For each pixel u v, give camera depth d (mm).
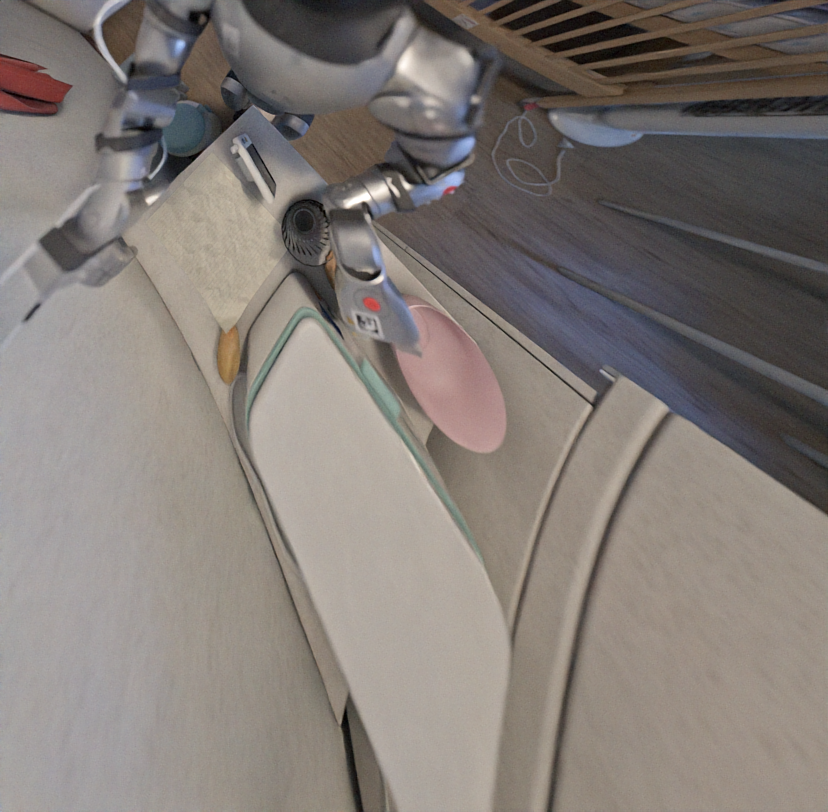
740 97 908
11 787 237
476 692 305
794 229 1204
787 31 808
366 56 175
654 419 353
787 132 986
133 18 1419
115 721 270
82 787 254
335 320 395
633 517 334
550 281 1154
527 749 327
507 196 1209
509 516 365
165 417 367
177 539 331
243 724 330
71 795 251
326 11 120
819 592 299
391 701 303
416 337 273
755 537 313
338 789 380
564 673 327
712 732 296
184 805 287
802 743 285
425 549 313
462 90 179
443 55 183
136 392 354
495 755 302
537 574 346
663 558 322
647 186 1223
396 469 319
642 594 320
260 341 379
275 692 360
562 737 320
